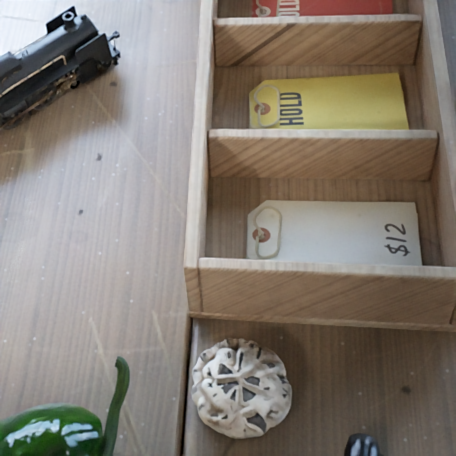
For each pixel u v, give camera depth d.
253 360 0.421
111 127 0.554
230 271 0.422
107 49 0.560
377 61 0.535
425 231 0.464
